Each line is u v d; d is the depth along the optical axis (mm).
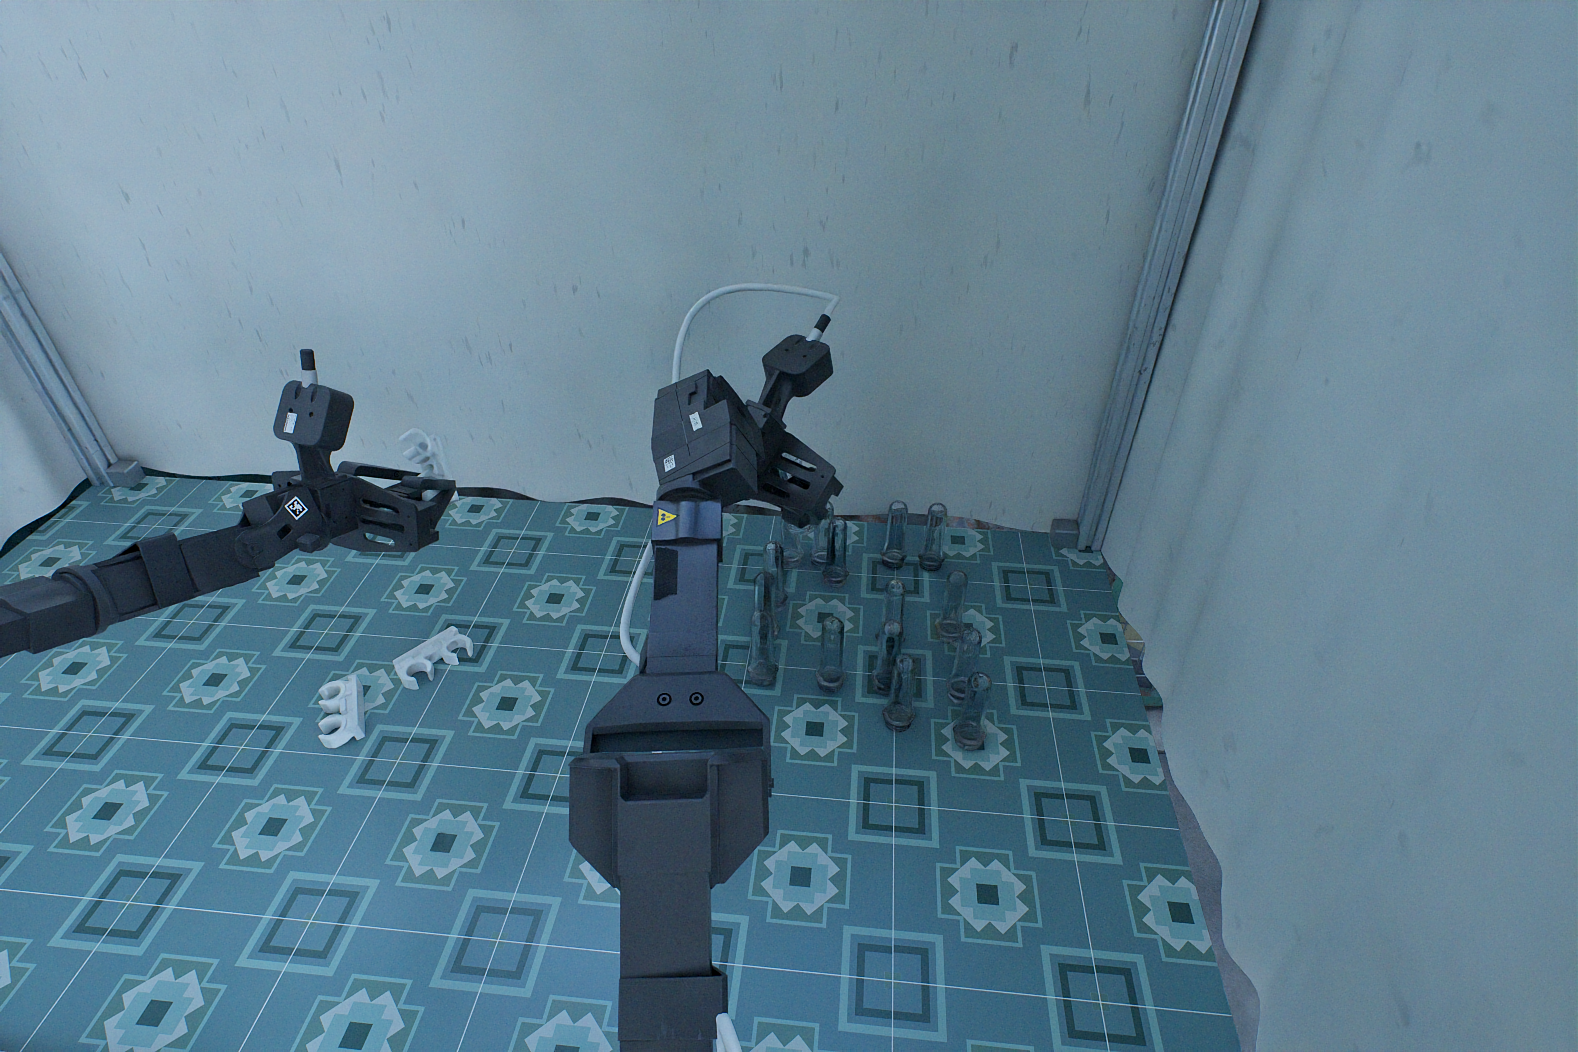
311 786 816
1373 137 576
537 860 758
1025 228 907
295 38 855
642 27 818
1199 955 696
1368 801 544
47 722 874
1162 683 903
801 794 812
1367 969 516
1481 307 468
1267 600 676
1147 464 971
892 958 693
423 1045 641
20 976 679
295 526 652
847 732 869
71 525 1124
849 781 824
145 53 881
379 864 755
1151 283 879
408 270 1003
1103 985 678
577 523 1133
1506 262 450
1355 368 576
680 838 400
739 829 421
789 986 676
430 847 768
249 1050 638
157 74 892
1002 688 915
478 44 837
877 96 835
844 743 858
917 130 856
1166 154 836
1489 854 430
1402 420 537
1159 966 689
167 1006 662
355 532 725
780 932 709
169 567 569
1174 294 885
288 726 871
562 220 946
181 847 766
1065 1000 669
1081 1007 665
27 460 1110
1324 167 632
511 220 939
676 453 604
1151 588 945
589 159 903
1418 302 522
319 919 716
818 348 731
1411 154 521
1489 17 468
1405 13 553
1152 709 1884
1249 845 685
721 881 417
